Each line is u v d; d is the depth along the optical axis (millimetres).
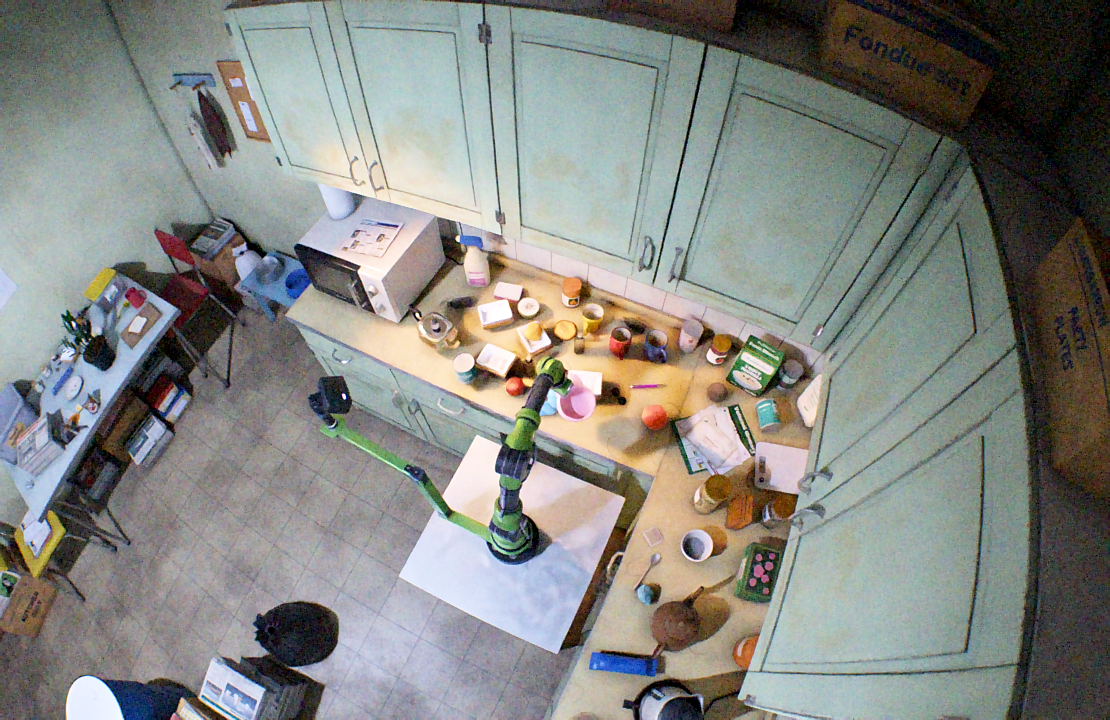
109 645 1810
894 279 871
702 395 1746
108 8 1448
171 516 2263
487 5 824
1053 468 335
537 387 1289
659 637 1247
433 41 939
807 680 597
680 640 1227
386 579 2207
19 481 1535
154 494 2318
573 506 1631
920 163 716
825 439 996
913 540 513
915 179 746
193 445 2501
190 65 1681
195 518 2275
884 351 829
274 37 1050
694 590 1398
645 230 1170
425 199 1403
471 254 1831
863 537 652
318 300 1933
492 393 1731
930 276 707
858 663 505
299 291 2546
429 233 1819
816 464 999
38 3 1054
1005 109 744
